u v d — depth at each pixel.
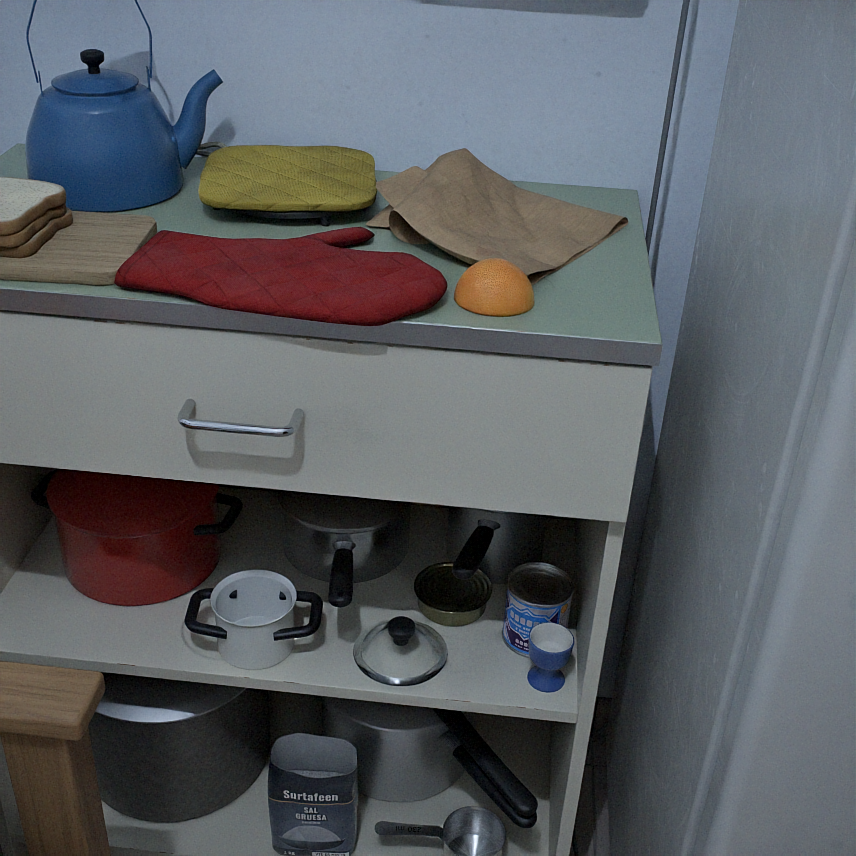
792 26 0.810
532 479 1.001
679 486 1.127
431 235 1.027
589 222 1.118
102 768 1.394
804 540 0.678
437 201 1.056
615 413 0.955
